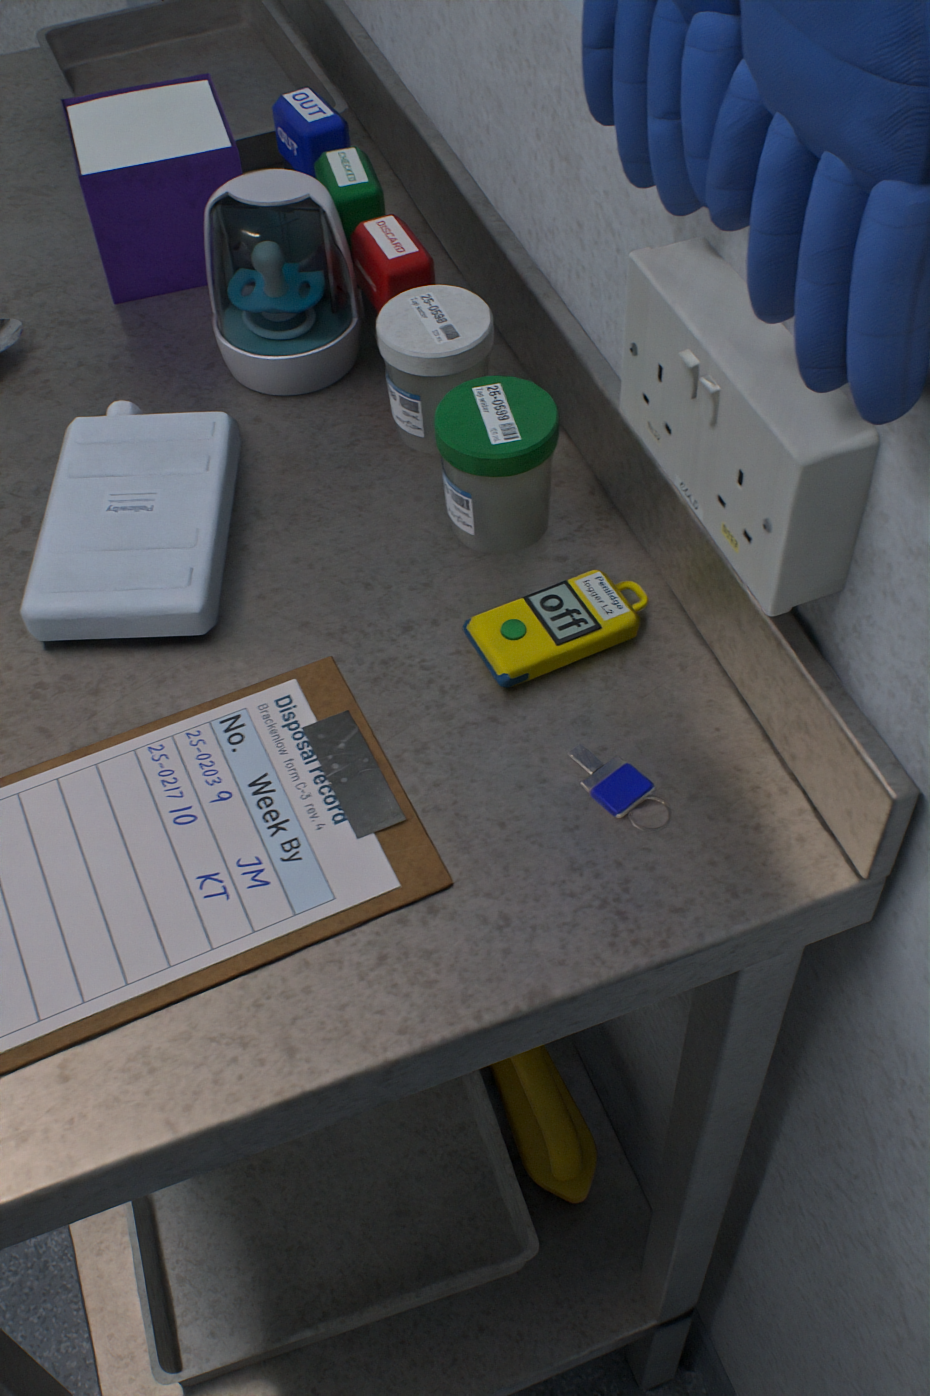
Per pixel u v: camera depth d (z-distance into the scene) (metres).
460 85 0.833
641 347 0.605
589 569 0.721
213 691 0.680
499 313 0.837
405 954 0.584
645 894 0.597
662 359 0.587
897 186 0.412
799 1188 0.861
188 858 0.614
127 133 0.849
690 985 0.605
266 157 0.975
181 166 0.830
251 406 0.816
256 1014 0.570
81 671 0.691
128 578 0.686
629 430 0.695
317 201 0.760
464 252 0.866
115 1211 1.173
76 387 0.834
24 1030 0.565
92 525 0.714
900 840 0.574
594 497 0.755
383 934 0.591
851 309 0.440
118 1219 1.169
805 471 0.504
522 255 0.791
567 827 0.621
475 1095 1.194
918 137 0.399
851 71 0.399
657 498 0.686
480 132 0.824
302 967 0.582
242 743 0.653
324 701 0.669
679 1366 1.307
